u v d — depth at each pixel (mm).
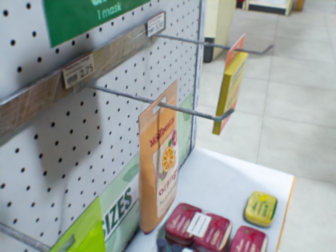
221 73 2297
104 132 464
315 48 2715
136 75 507
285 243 1169
